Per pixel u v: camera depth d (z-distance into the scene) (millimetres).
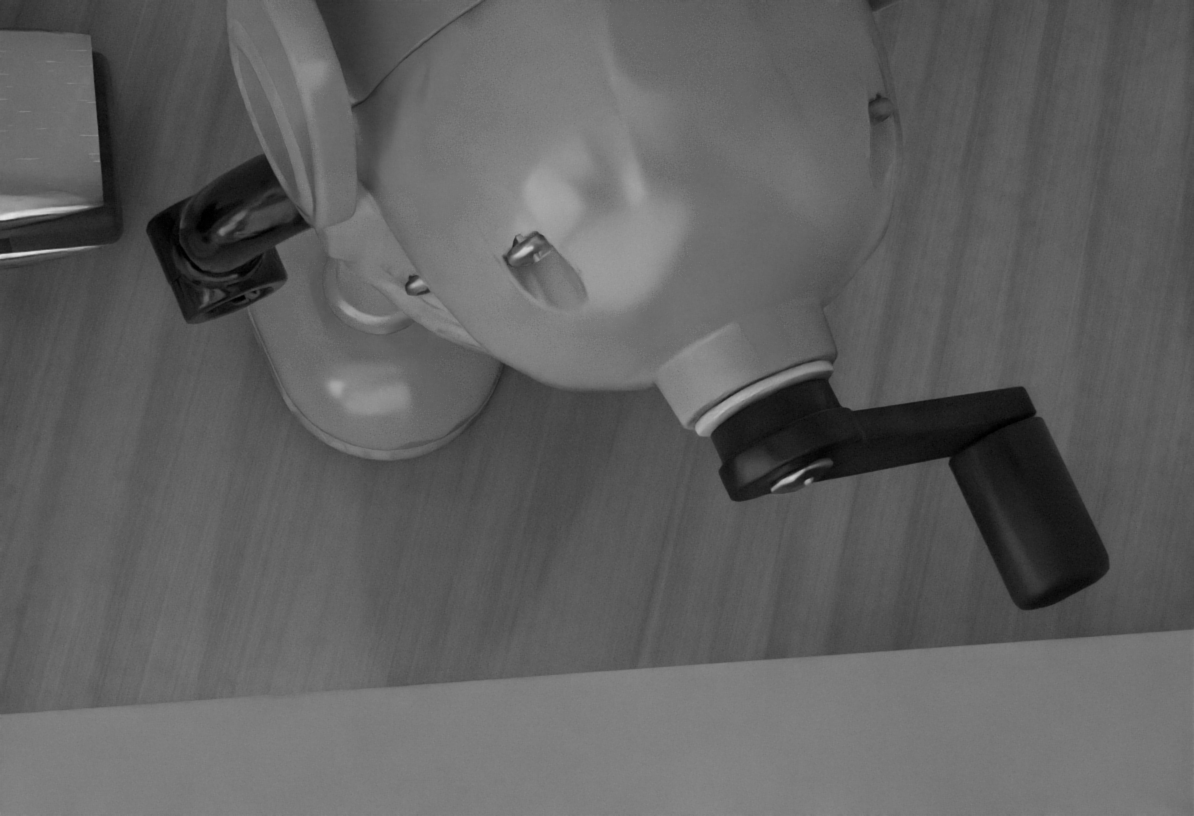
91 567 361
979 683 73
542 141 261
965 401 299
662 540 366
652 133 258
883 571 367
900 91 378
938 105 378
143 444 364
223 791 71
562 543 365
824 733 71
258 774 72
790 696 73
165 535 363
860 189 269
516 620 363
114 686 359
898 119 276
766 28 261
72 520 362
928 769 68
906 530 368
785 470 275
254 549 363
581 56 259
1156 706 70
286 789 71
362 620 362
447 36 263
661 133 258
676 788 69
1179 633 75
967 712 71
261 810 70
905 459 302
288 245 353
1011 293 374
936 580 367
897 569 367
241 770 72
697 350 274
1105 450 371
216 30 374
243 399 366
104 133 356
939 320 373
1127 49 381
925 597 366
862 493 368
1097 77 380
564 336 271
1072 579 305
